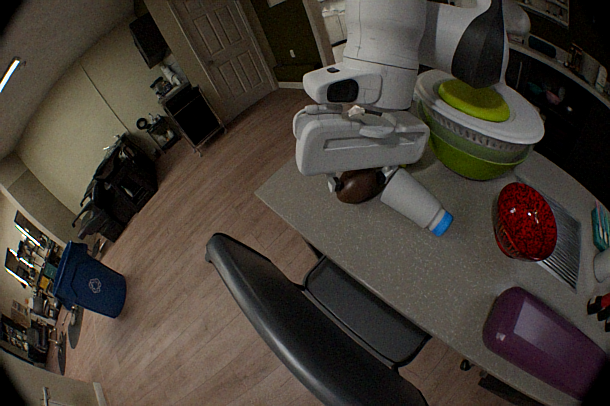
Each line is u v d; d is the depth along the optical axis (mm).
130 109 2418
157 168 2832
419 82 263
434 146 286
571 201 136
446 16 109
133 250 1715
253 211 1457
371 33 132
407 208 250
